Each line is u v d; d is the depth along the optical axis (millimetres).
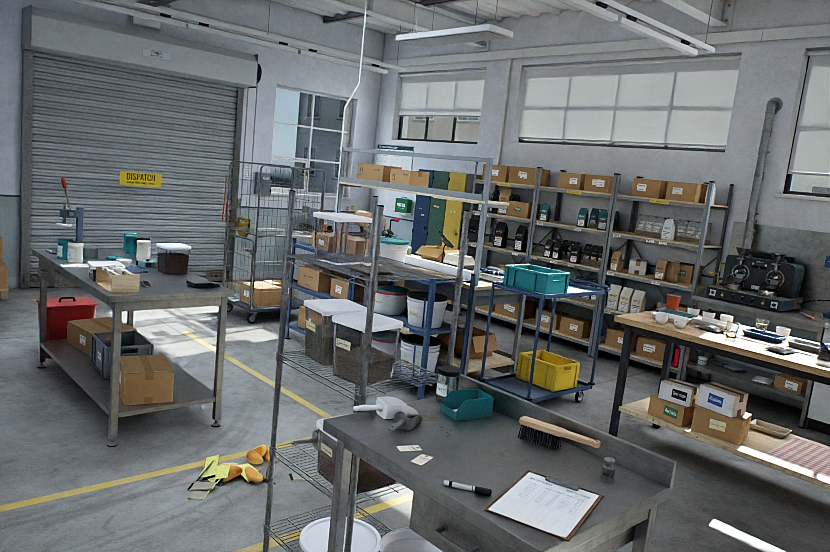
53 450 3738
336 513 2273
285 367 5661
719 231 6538
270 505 2900
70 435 3947
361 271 2446
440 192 5567
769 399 6234
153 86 8034
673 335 4273
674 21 6822
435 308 5207
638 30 4988
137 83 7904
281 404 4801
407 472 1921
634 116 7262
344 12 9007
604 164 7464
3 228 7311
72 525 3037
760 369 6287
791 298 5812
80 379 4317
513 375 5596
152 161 8186
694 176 6709
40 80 7232
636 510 1864
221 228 8947
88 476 3492
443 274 2654
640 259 7009
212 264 8956
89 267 4057
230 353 5892
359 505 3488
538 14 8045
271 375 5416
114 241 8055
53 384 4722
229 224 9019
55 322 5221
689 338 4196
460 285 2608
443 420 2339
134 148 8013
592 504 1822
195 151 8524
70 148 7549
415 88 9861
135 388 3980
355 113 10172
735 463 4597
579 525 1700
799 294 5931
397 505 3530
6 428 3950
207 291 4063
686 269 6522
